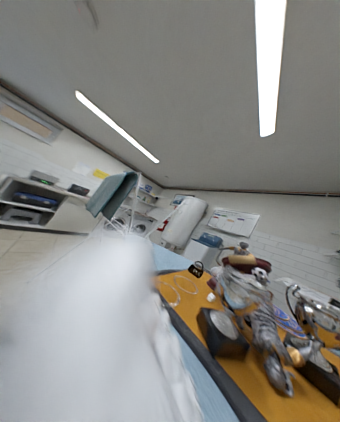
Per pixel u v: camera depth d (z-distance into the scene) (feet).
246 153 3.899
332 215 3.987
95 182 7.570
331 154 2.978
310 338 0.519
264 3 1.389
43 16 2.278
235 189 6.727
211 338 0.456
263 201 5.520
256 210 5.521
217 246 5.319
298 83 2.000
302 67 1.824
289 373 0.422
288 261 4.102
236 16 1.599
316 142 2.821
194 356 0.413
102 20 2.062
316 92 2.030
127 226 8.206
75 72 3.172
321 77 1.856
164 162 6.558
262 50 1.722
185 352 0.416
